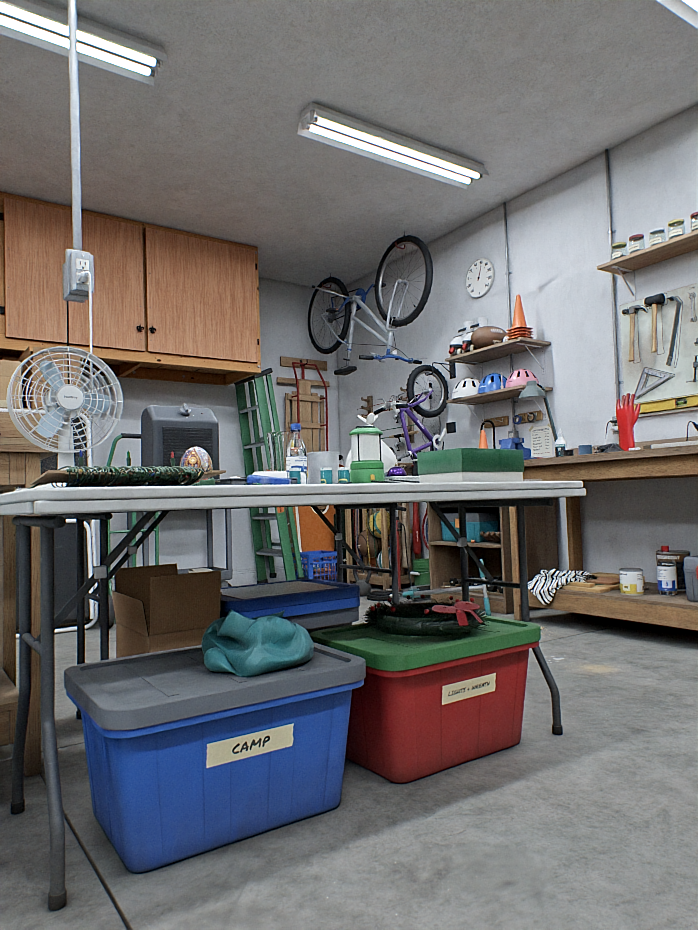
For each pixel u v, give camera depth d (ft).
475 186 14.487
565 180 14.013
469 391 15.120
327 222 16.077
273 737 4.700
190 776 4.386
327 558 19.014
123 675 5.018
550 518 13.975
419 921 3.686
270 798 4.708
